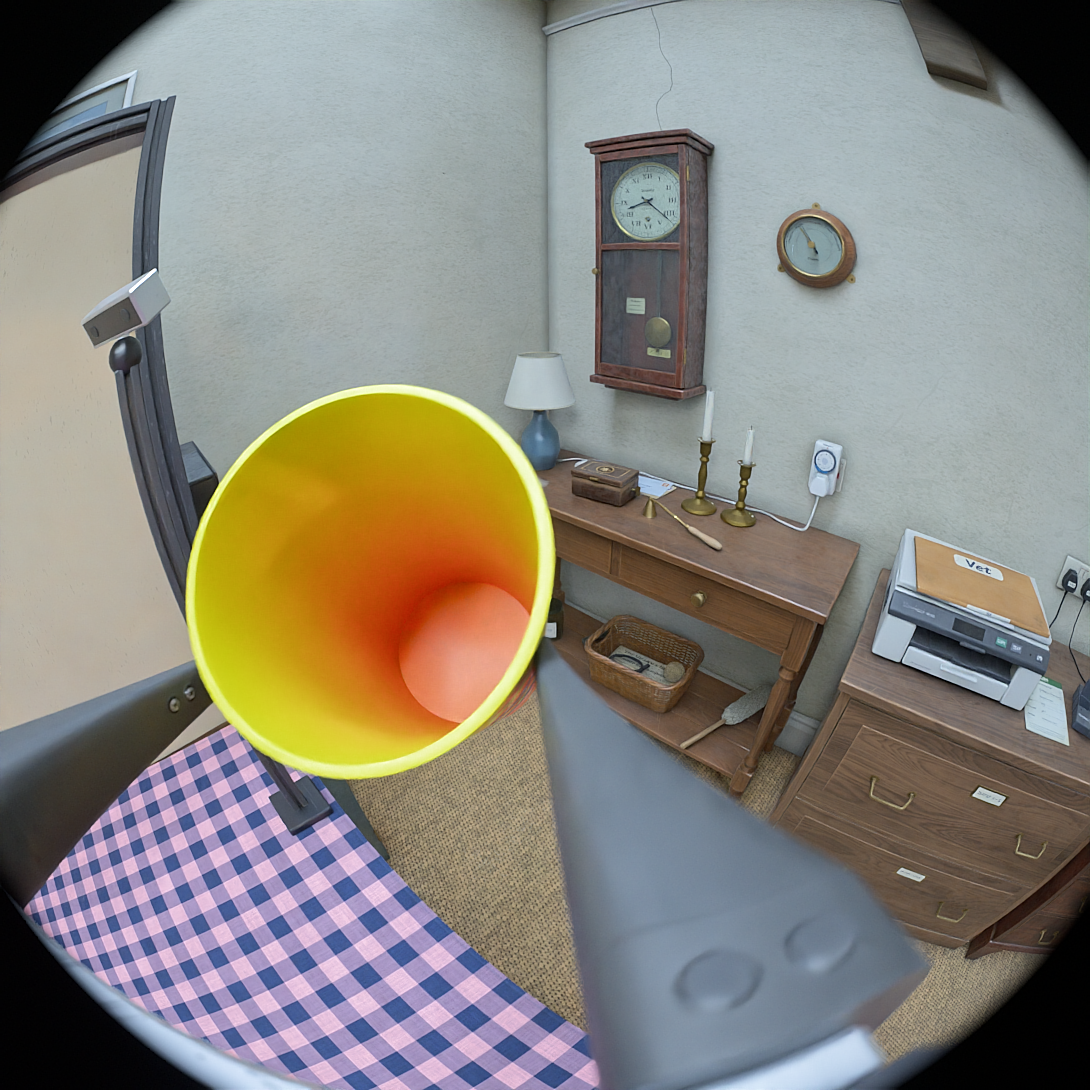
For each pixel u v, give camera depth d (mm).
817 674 1302
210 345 813
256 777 466
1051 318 529
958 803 592
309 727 97
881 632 751
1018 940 375
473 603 210
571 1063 209
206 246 710
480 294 1307
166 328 718
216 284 767
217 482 626
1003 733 533
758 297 1058
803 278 935
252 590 109
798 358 1052
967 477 836
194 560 88
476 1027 242
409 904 356
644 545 1092
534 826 1254
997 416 732
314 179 819
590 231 1297
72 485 317
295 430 102
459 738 75
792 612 887
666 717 1395
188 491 406
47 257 200
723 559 1026
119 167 218
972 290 666
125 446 362
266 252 823
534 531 97
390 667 190
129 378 222
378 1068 183
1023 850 453
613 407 1500
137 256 274
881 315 860
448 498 143
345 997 249
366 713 136
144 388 335
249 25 425
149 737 61
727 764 1218
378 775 73
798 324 1016
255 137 655
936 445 874
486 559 182
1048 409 617
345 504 134
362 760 81
